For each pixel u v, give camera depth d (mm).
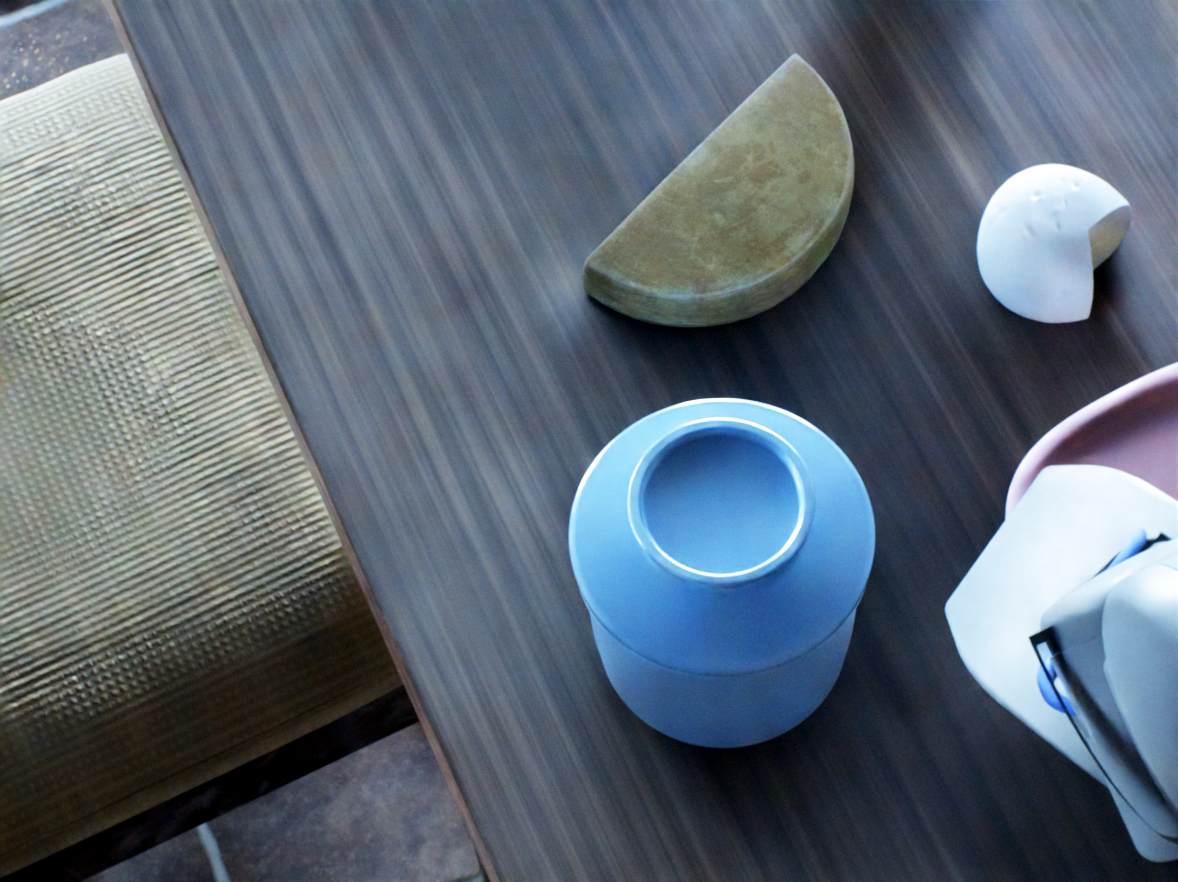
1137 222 1260
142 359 1580
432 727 1164
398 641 1181
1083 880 1121
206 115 1308
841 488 1092
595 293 1243
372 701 1544
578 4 1328
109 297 1598
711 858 1131
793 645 1064
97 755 1477
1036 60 1303
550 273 1261
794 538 1058
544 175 1285
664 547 1063
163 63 1323
